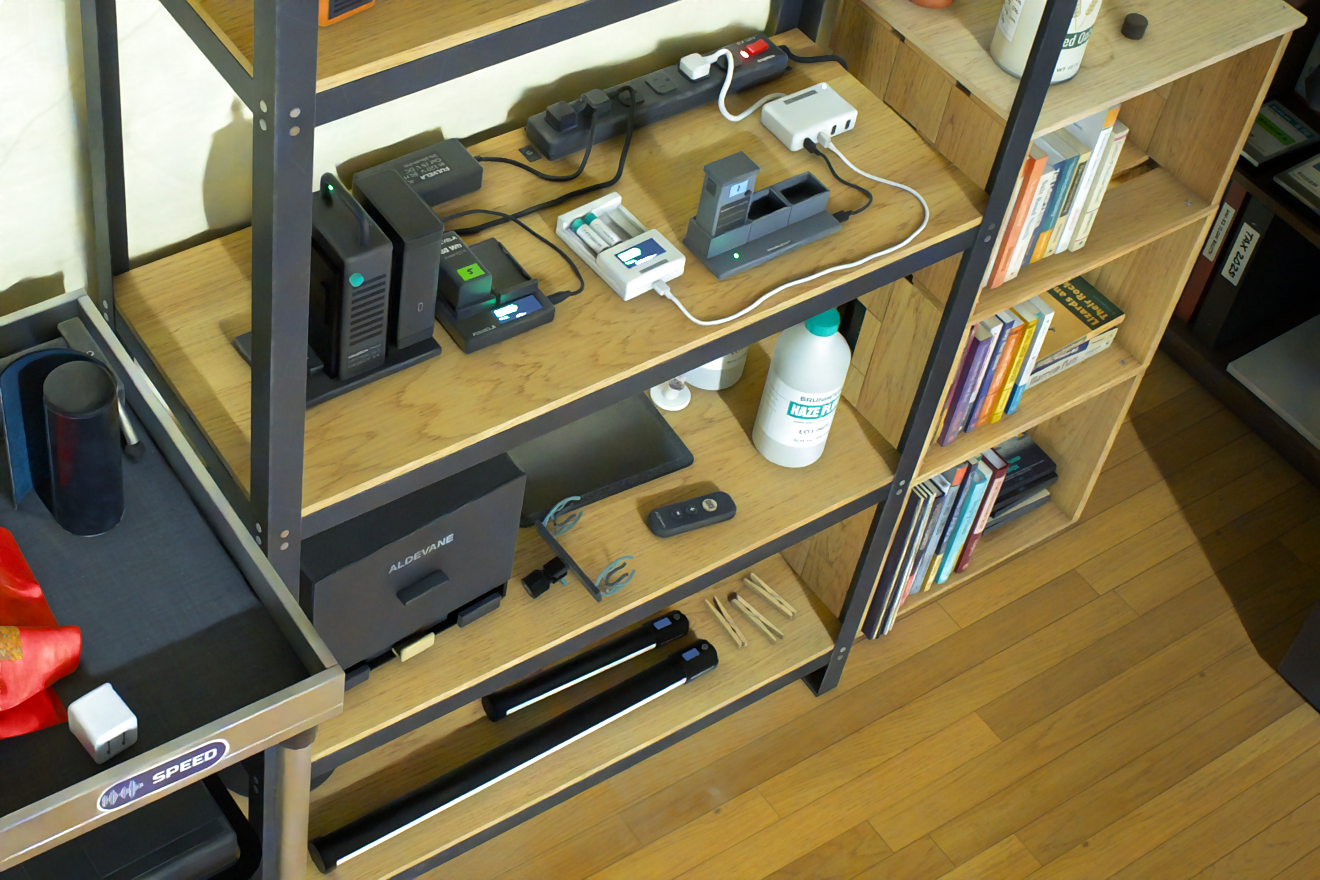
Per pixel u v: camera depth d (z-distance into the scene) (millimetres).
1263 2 2388
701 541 2399
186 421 1978
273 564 1899
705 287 2089
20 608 1776
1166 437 3160
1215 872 2615
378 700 2232
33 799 1666
